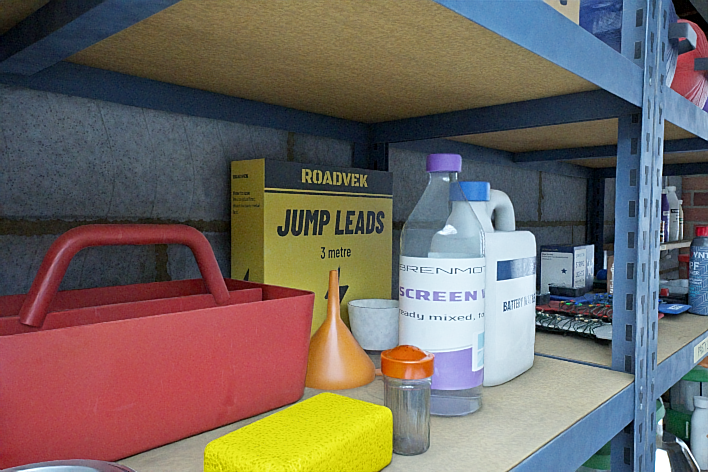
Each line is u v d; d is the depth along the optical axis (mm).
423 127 863
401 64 571
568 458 488
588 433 524
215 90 701
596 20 759
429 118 855
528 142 1160
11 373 354
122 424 411
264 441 344
